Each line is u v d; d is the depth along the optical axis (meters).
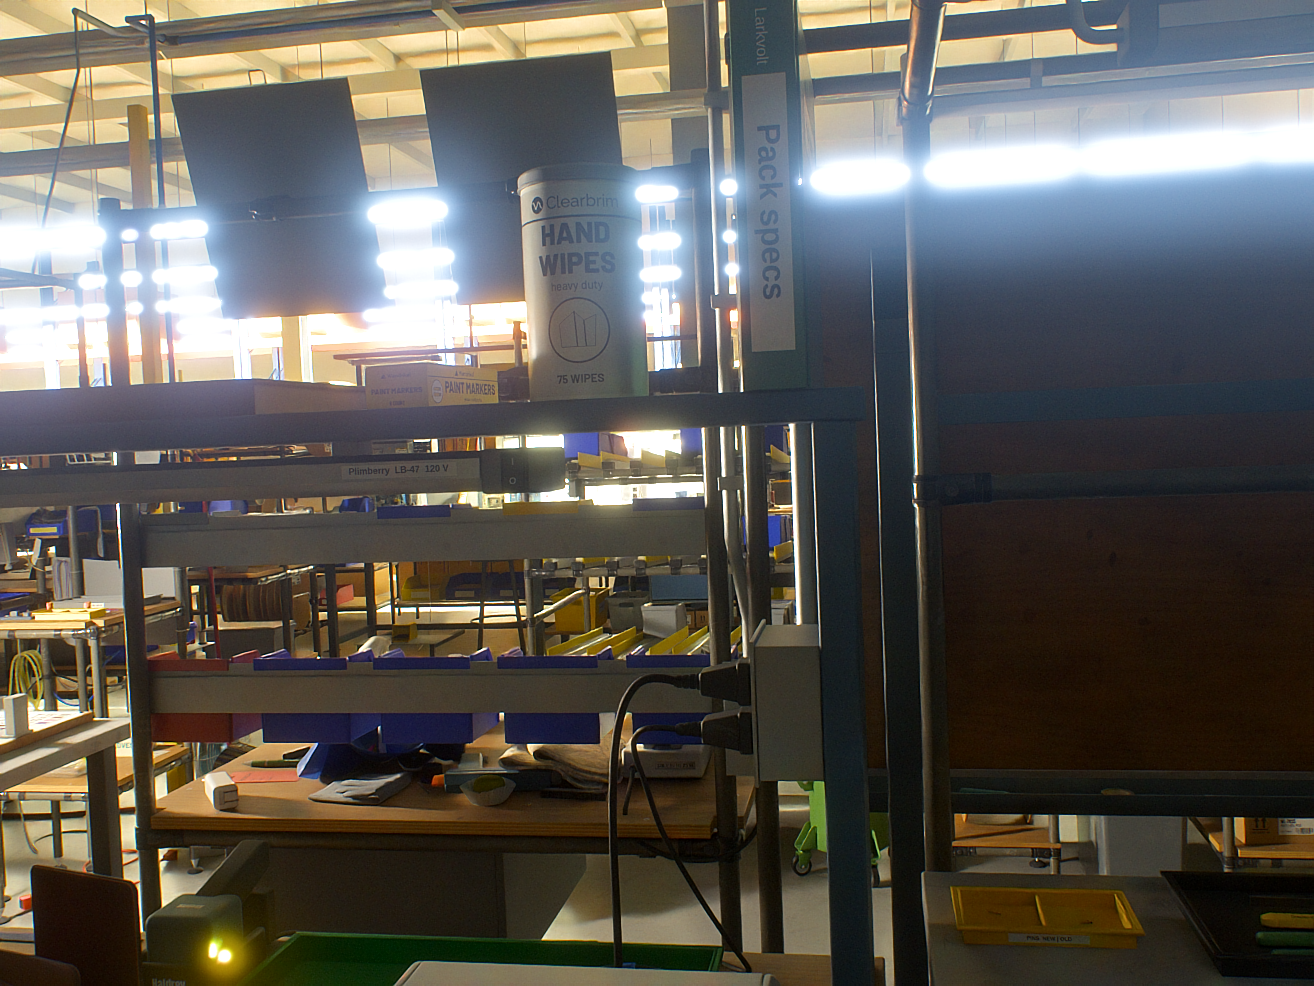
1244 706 1.868
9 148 18.261
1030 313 1.571
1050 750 1.967
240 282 1.777
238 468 1.034
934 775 1.290
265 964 1.170
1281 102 12.759
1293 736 1.887
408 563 11.184
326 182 1.699
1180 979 1.017
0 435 1.042
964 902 1.187
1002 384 1.630
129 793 5.001
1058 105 1.974
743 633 1.512
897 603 1.459
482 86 1.616
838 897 0.935
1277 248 1.484
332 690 1.715
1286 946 1.059
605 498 7.517
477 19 5.590
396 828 1.671
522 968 0.765
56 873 1.157
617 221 1.035
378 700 1.703
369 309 1.763
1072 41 15.212
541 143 1.634
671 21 8.108
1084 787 2.118
